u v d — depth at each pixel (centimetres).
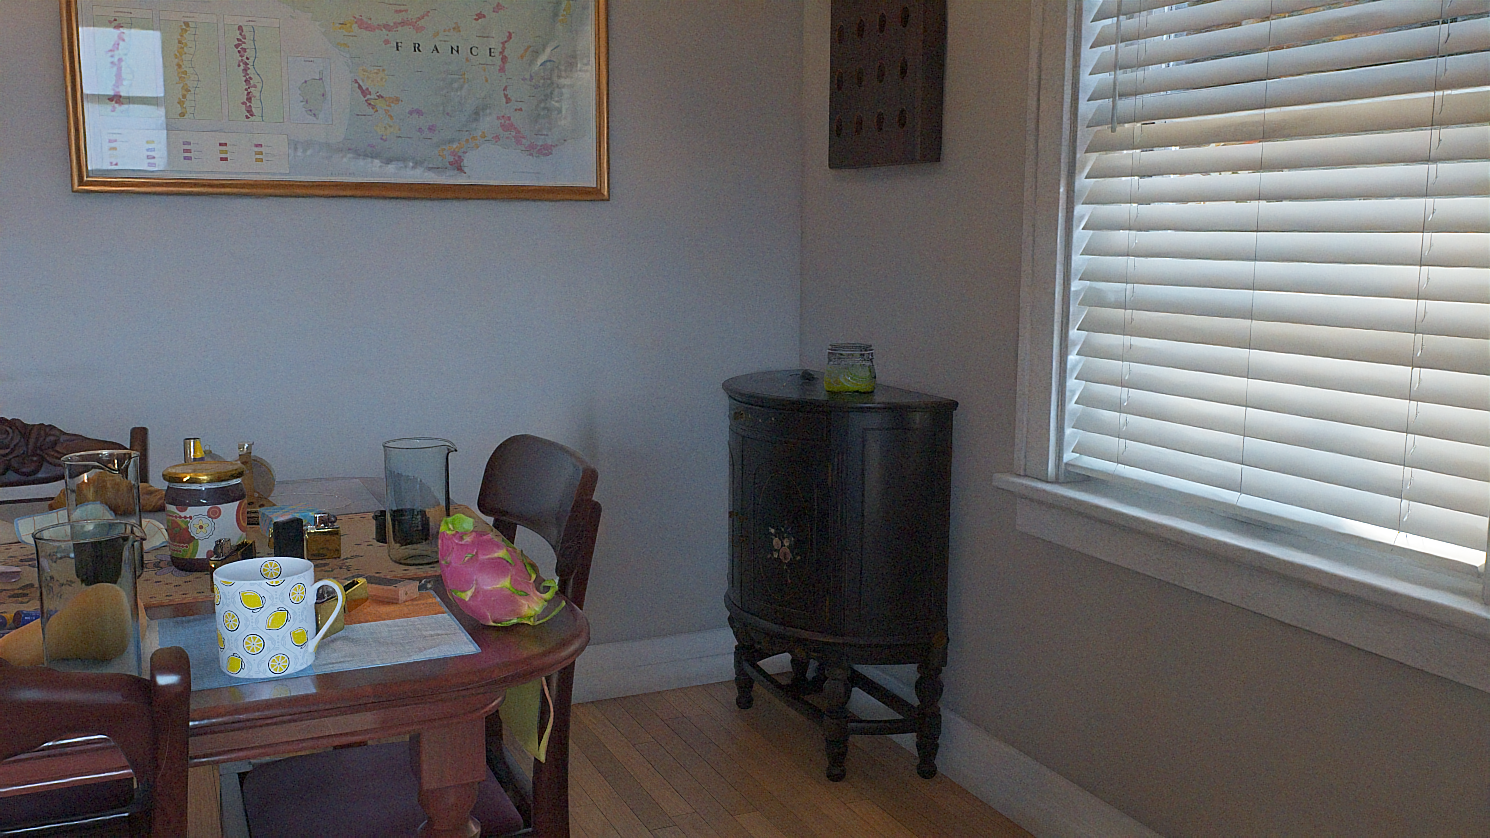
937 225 268.4
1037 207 235.7
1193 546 199.4
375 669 111.0
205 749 109.5
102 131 255.0
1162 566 211.3
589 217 300.5
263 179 268.5
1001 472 252.9
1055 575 239.5
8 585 135.9
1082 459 234.5
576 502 146.4
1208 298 205.6
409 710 116.4
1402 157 171.5
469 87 283.4
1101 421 229.6
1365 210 178.7
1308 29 184.7
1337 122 181.1
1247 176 198.0
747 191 316.3
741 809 256.3
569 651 117.9
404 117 278.6
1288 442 190.8
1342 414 182.6
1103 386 230.3
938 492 261.5
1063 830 237.7
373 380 285.0
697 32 305.5
